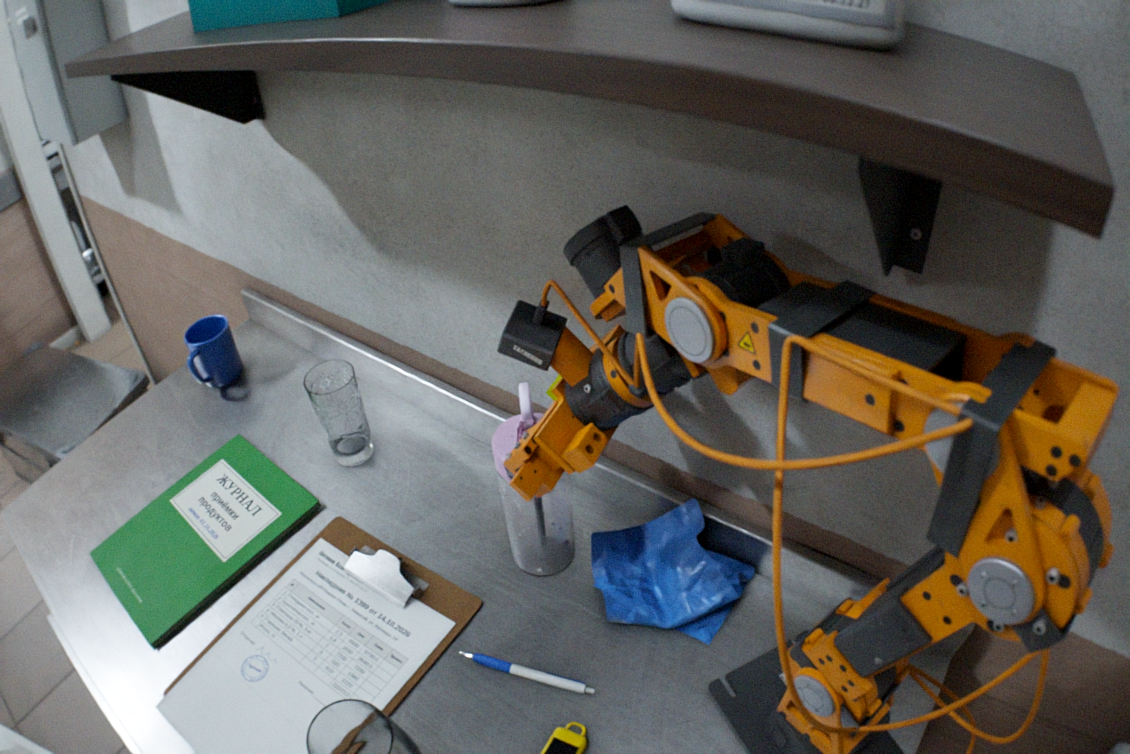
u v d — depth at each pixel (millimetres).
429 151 681
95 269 2837
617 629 684
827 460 295
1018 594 269
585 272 508
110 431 959
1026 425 249
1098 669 503
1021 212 372
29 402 1843
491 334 795
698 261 492
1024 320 410
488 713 618
